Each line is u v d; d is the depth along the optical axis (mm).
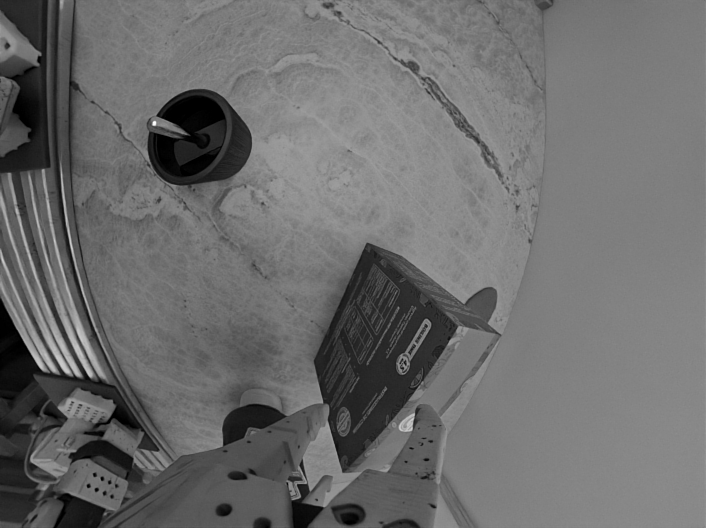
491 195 231
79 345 133
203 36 113
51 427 455
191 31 108
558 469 165
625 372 128
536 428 219
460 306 132
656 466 78
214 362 213
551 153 224
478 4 148
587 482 126
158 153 93
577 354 190
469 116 196
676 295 94
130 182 137
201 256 178
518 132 215
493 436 291
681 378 81
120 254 152
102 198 131
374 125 180
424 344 112
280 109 158
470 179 219
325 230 200
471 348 105
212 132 117
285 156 172
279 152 170
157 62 109
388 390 123
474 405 352
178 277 177
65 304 121
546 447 193
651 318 113
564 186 213
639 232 127
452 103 187
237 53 129
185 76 123
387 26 147
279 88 151
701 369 69
